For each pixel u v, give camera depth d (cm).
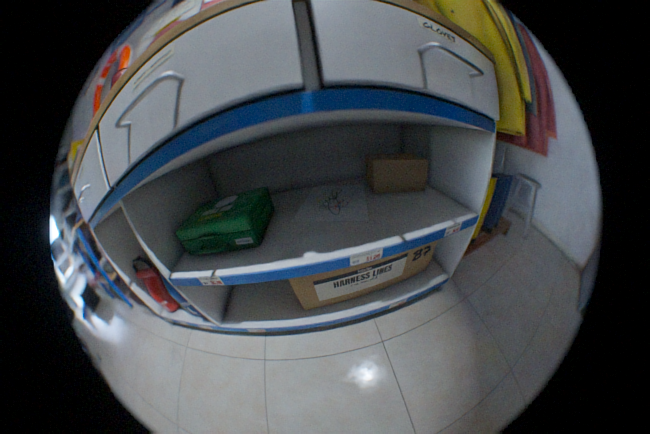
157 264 23.6
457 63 11.1
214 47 7.7
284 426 16.2
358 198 51.3
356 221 39.6
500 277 44.2
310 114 17.9
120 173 10.4
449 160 40.5
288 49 10.5
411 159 45.8
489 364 16.2
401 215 39.0
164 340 33.8
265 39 9.1
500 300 34.9
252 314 47.4
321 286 43.0
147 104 7.9
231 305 50.5
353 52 11.5
